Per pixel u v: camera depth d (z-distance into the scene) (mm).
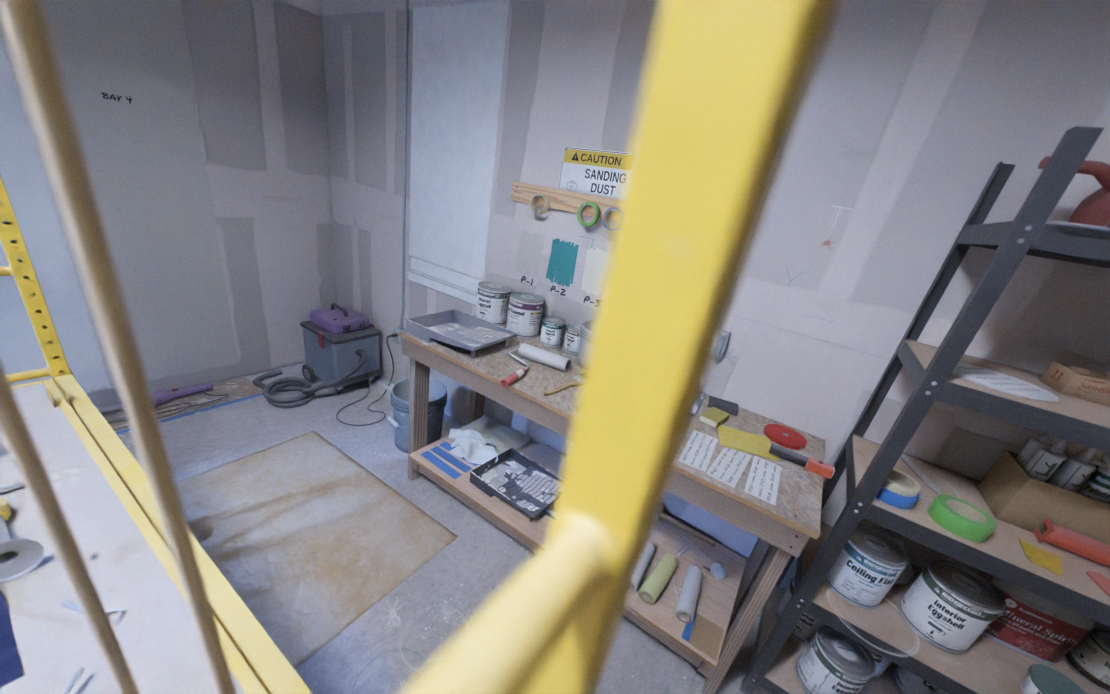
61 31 1736
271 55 2329
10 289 1865
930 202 1211
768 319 1530
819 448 1453
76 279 2020
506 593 142
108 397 2275
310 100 2562
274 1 2259
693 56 108
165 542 847
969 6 1076
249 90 2305
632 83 1585
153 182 2120
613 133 1674
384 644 1412
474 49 1932
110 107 1917
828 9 110
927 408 972
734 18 101
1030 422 883
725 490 1145
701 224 118
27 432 290
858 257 1336
